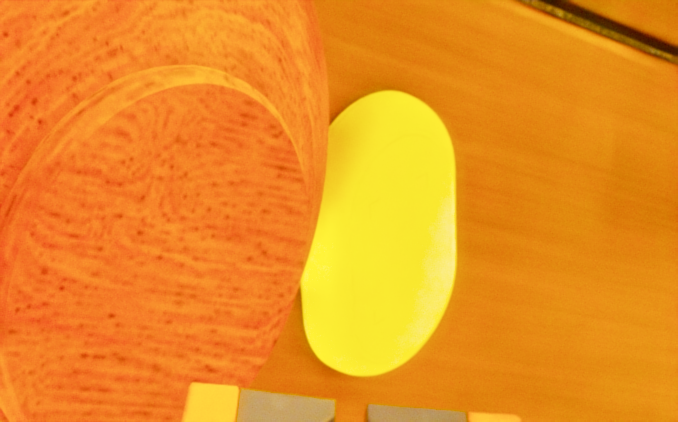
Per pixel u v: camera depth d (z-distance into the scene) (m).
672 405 0.368
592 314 0.335
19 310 0.166
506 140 0.297
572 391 0.340
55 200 0.164
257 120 0.178
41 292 0.167
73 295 0.170
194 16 0.177
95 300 0.172
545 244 0.316
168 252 0.176
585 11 0.307
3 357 0.167
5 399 0.170
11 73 0.165
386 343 0.280
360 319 0.273
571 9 0.317
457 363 0.311
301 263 0.190
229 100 0.174
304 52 0.196
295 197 0.186
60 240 0.166
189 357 0.184
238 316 0.187
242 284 0.185
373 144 0.261
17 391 0.169
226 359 0.188
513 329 0.319
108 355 0.176
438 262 0.281
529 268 0.315
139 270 0.174
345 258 0.265
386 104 0.264
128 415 0.181
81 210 0.166
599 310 0.336
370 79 0.268
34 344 0.169
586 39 0.302
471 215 0.298
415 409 0.141
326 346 0.276
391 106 0.264
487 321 0.312
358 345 0.276
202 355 0.185
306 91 0.196
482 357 0.315
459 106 0.285
